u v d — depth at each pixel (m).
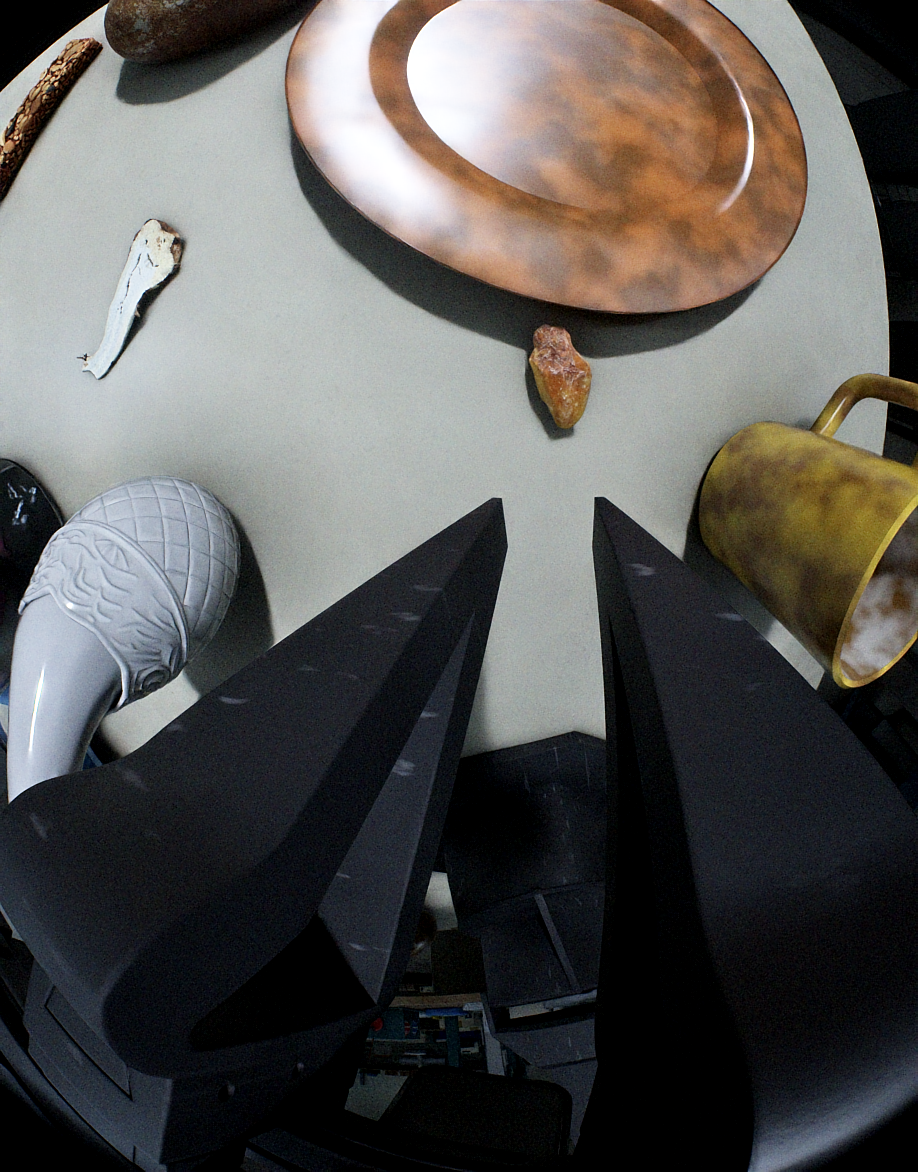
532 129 0.093
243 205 0.100
